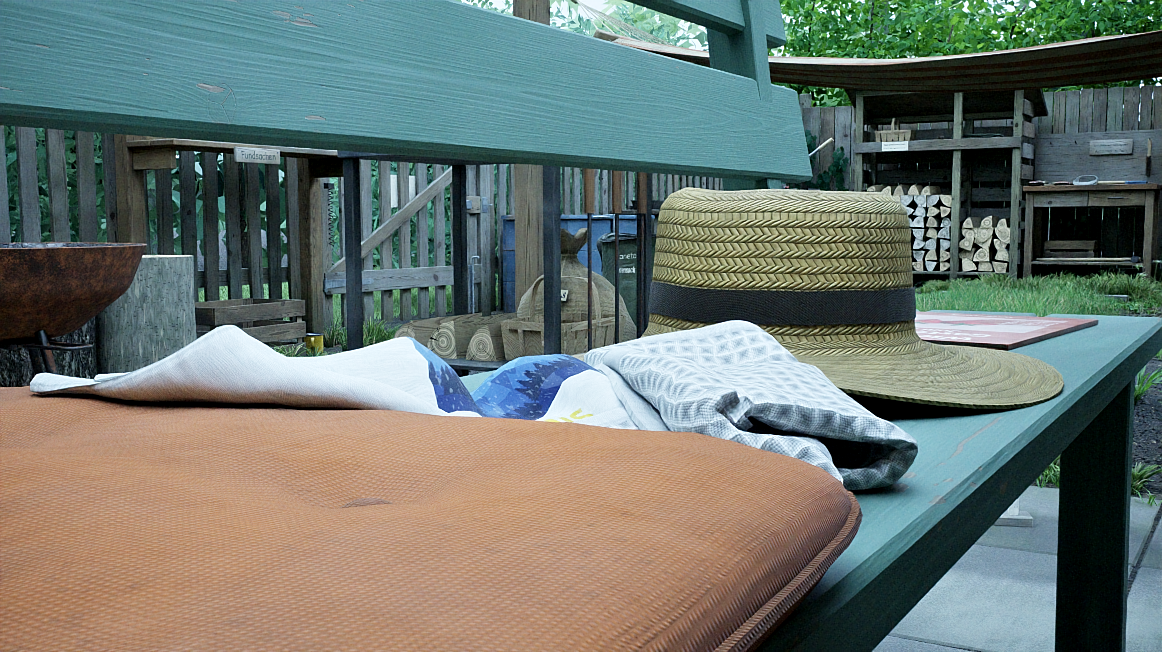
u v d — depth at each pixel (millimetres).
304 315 5127
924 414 621
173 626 190
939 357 709
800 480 311
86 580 209
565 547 236
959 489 455
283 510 266
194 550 224
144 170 4516
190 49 610
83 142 4284
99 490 262
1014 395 659
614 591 217
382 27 748
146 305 3761
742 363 593
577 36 964
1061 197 8991
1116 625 1150
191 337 3885
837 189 10442
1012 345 928
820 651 312
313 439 346
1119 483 1138
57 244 2932
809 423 429
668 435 352
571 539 242
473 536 239
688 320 711
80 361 3651
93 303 2541
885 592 362
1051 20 9827
